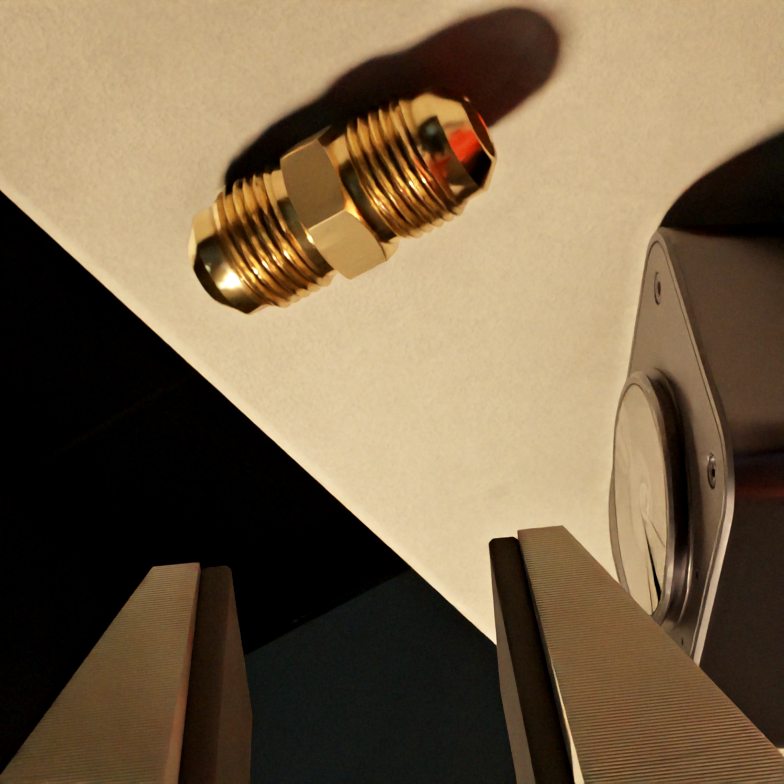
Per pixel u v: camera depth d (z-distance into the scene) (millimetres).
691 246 245
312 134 236
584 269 259
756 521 227
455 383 271
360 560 1517
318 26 225
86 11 219
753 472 225
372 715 1442
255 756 1483
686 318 238
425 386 270
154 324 255
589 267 259
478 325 263
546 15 228
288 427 272
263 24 224
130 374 1412
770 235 248
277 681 1512
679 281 241
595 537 300
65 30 220
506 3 226
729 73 239
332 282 254
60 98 227
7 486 1457
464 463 283
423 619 1464
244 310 236
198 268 233
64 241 243
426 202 226
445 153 223
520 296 260
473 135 225
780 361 233
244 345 259
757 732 102
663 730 104
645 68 236
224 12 222
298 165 227
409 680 1441
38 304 1351
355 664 1478
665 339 250
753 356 233
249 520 1546
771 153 249
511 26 229
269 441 1484
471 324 263
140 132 232
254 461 1497
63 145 232
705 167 249
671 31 233
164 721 109
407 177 224
